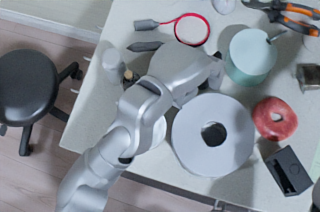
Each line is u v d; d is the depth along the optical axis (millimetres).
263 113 690
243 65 688
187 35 821
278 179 657
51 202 1611
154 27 829
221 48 791
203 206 1459
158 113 519
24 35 1974
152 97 515
